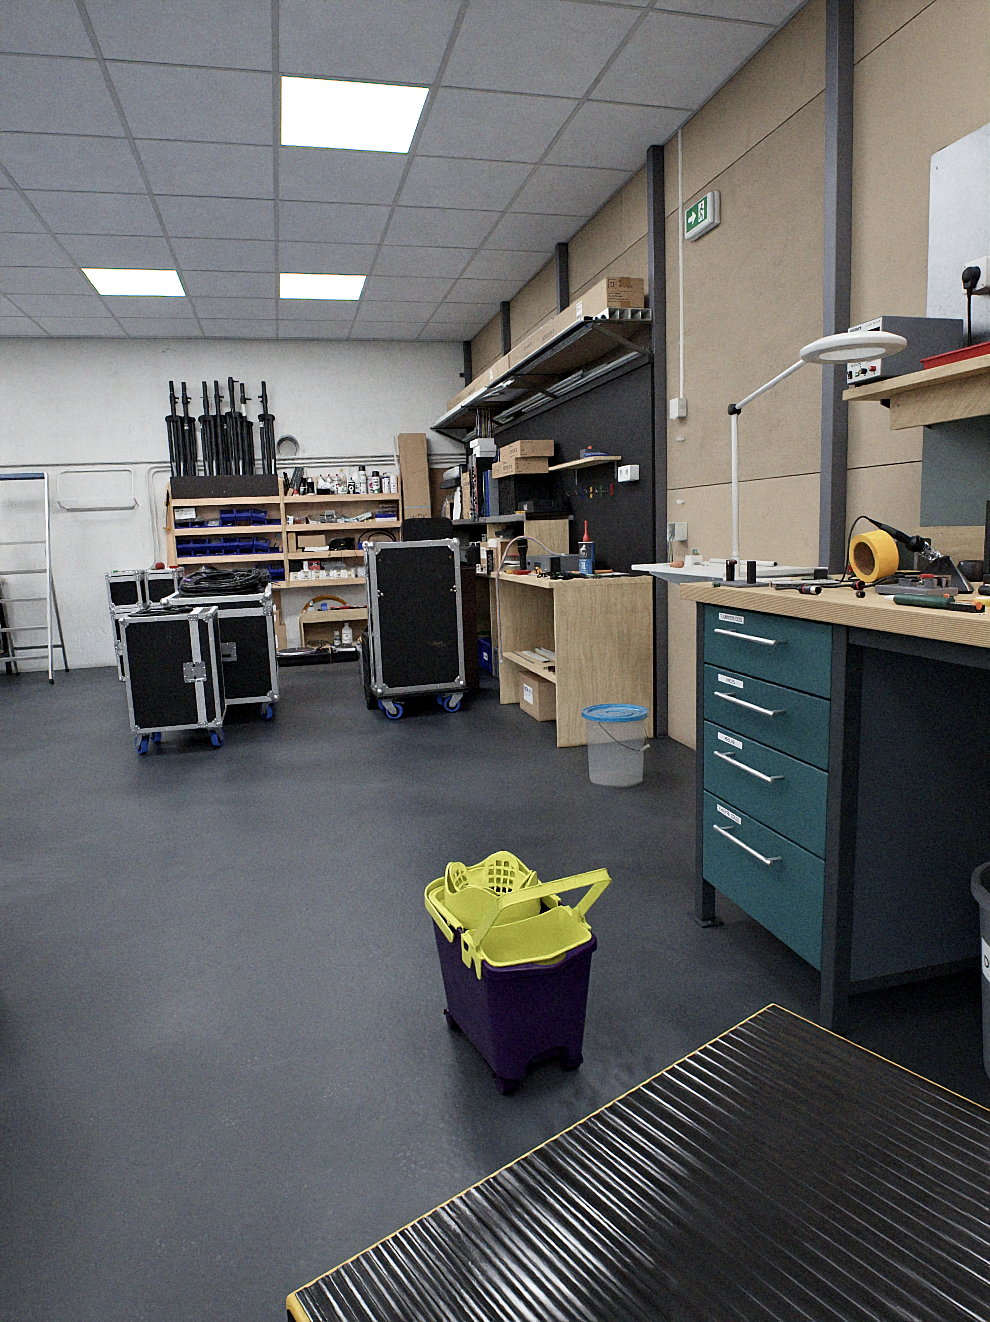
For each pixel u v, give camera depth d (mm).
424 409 7462
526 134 3523
